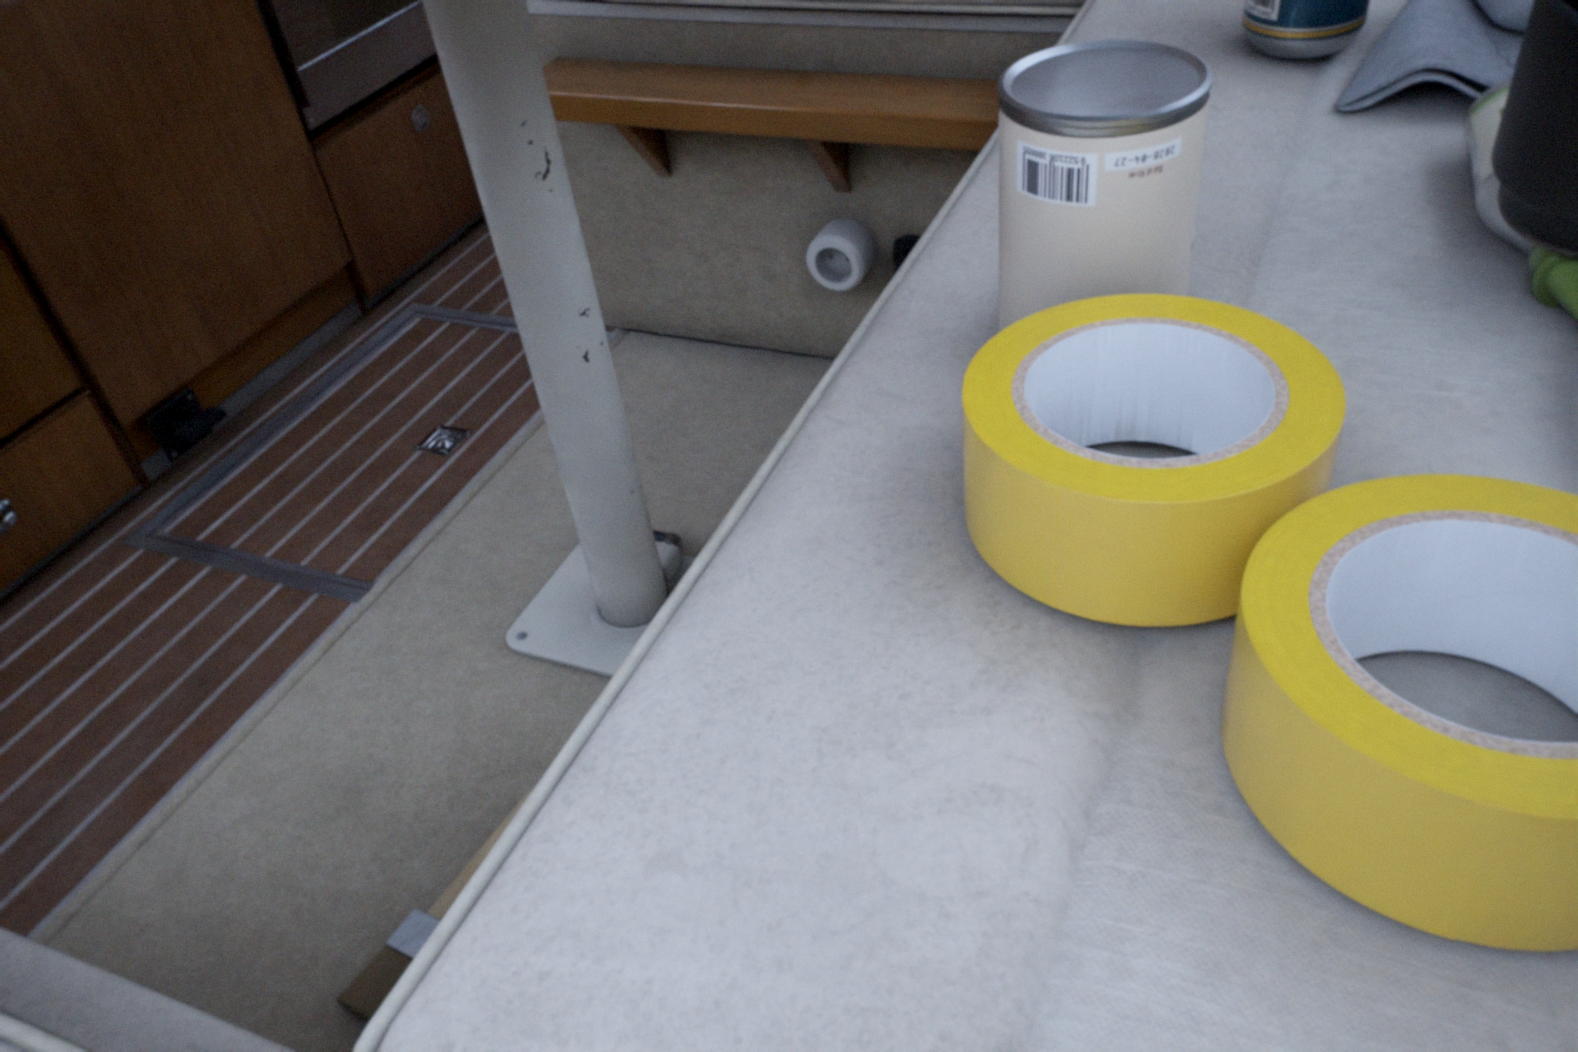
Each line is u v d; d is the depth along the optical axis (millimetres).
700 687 400
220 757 1006
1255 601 323
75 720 1386
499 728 995
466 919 353
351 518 1617
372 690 1044
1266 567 332
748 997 317
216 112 1699
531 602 1099
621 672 419
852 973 319
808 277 1301
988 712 376
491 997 326
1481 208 536
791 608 422
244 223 1772
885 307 578
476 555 1166
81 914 904
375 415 1801
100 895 914
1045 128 431
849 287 1239
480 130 778
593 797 373
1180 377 438
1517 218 484
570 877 352
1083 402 449
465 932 347
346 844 924
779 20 1135
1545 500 341
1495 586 348
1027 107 433
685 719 390
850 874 340
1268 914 317
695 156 1264
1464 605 356
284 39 1772
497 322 1968
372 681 1052
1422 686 365
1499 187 496
